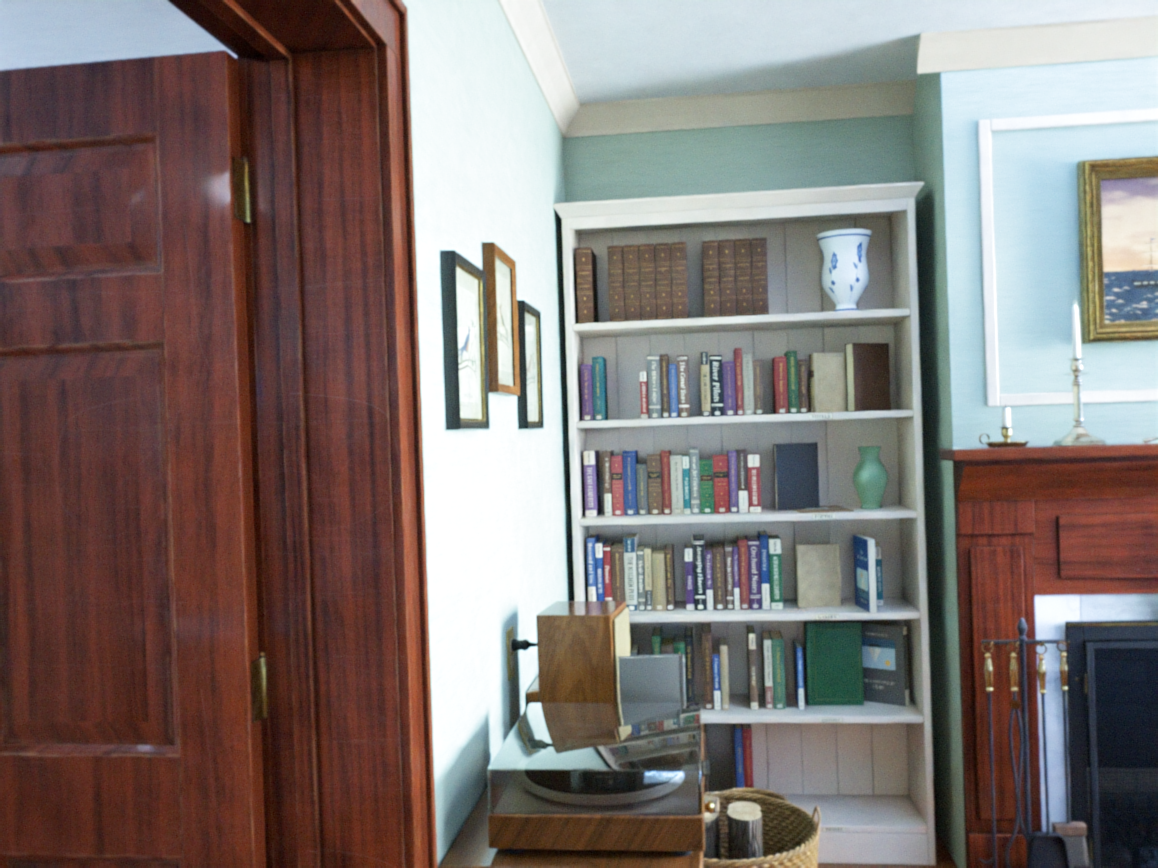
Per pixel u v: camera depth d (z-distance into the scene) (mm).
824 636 3471
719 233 3654
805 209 3334
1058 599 3126
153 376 1545
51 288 1556
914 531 3353
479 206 2245
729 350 3654
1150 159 3042
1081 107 3111
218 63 1517
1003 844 3122
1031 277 3132
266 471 1563
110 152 1552
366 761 1548
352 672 1549
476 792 2032
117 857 1552
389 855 1545
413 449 1608
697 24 2968
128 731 1553
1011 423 3142
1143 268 3079
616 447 3704
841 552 3614
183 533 1531
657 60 3247
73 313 1552
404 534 1546
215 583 1525
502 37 2589
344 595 1550
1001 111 3138
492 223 2383
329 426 1550
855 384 3402
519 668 2535
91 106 1545
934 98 3256
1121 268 3087
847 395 3432
